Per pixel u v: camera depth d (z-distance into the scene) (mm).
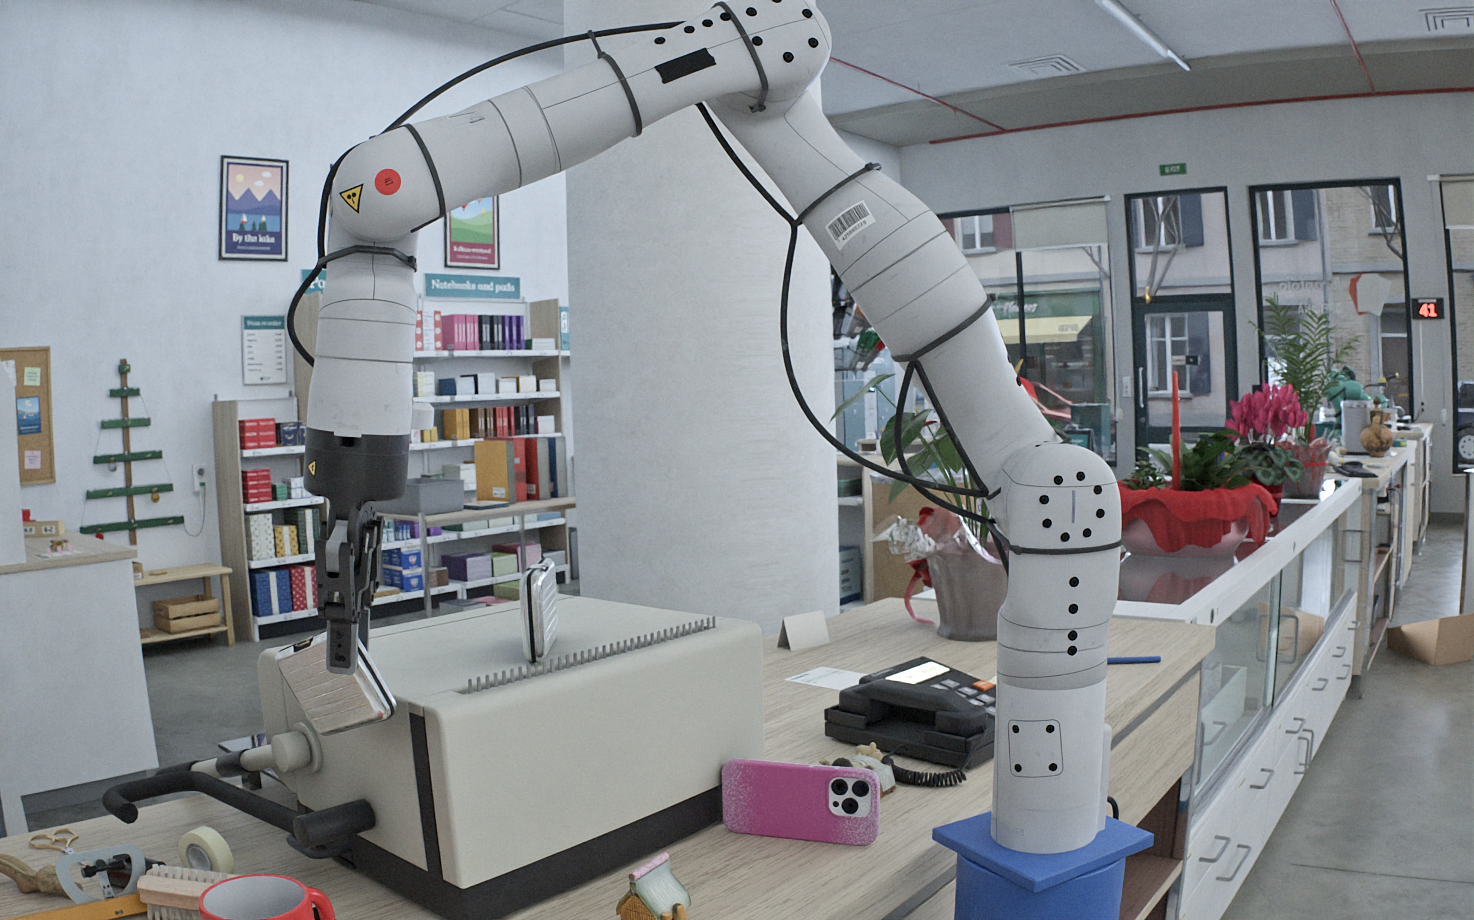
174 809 1026
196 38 5914
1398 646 4590
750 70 765
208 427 6174
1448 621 4247
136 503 5808
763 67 767
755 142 844
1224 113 9608
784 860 935
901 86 9396
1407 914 2180
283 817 830
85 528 5528
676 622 1066
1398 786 3002
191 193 6001
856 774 953
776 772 983
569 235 3601
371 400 708
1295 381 3575
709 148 3285
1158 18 7417
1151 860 1737
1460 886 2242
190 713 4528
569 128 737
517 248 8016
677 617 1090
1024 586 807
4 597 3115
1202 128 9785
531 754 834
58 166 5305
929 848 942
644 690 931
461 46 7517
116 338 5679
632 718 920
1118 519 803
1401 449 5437
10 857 788
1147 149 10208
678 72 751
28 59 5067
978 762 1139
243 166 6255
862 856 934
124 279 5698
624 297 3375
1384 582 4850
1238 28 7438
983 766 1147
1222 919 2380
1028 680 816
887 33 8169
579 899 864
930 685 1308
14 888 785
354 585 725
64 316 5413
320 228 740
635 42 3293
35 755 3173
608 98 742
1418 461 7094
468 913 788
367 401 706
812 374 3498
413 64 7208
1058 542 797
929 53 8694
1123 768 1399
